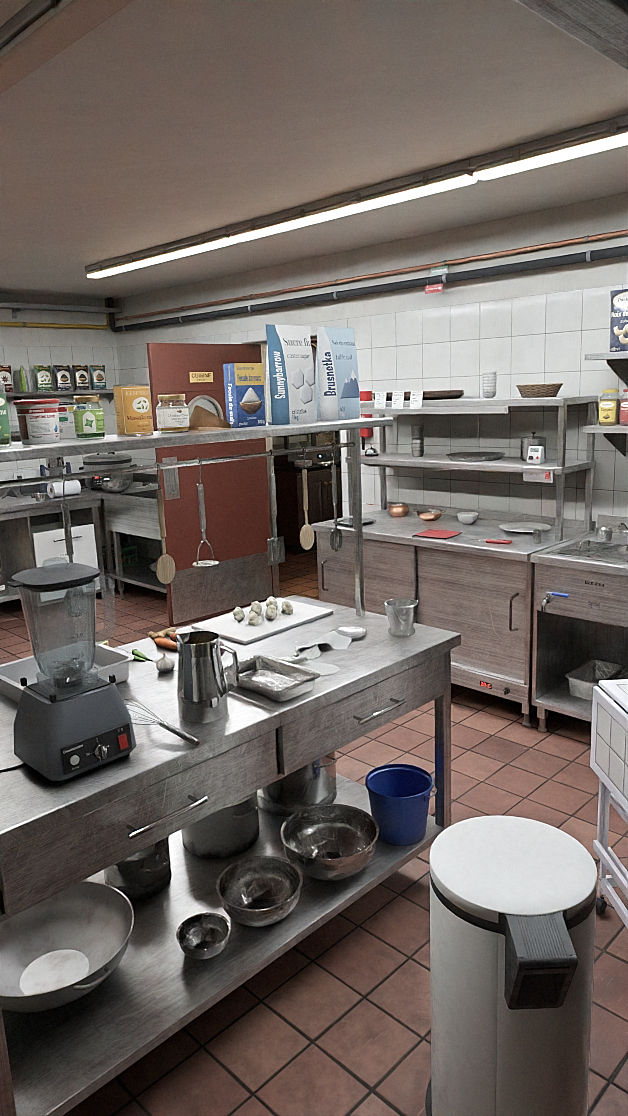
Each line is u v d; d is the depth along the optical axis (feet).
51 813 4.871
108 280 18.915
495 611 12.428
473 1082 5.175
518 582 12.029
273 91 7.359
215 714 6.090
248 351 18.887
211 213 12.266
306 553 26.206
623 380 12.230
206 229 13.452
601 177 10.979
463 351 14.468
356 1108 5.973
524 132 8.859
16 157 9.060
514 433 14.003
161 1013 6.047
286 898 7.264
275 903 7.282
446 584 13.038
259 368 7.226
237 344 18.634
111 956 6.521
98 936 6.799
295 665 6.901
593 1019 6.709
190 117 7.967
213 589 19.058
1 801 5.007
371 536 13.795
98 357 22.577
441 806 8.395
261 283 18.039
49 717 5.139
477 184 11.103
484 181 10.952
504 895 4.913
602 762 7.476
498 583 12.295
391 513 15.254
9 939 6.724
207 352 18.072
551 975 4.788
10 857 4.736
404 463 14.262
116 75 6.854
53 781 5.243
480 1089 5.151
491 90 7.545
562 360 13.113
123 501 19.932
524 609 12.037
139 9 5.698
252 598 19.964
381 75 7.078
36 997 5.762
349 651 7.600
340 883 7.549
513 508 14.287
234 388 7.013
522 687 12.182
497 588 12.325
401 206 12.286
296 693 6.508
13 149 8.767
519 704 13.308
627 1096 5.980
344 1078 6.232
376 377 16.065
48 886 4.947
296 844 7.985
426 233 14.559
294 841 7.991
